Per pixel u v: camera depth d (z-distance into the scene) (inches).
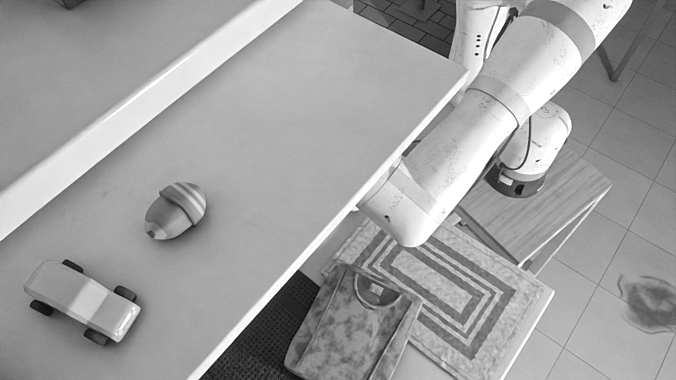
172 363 18.53
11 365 18.66
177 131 24.72
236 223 21.72
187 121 25.05
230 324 19.27
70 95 8.98
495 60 28.06
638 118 88.71
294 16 29.21
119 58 9.46
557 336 68.22
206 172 23.28
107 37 9.82
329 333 33.62
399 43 27.61
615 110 89.91
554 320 69.45
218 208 22.18
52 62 9.48
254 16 10.41
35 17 10.28
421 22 104.94
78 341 19.10
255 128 24.63
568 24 26.80
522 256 44.97
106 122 8.77
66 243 21.48
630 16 103.90
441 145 27.41
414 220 27.09
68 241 21.53
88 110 8.75
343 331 33.66
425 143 28.14
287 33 28.41
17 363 18.70
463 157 27.13
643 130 87.18
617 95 91.88
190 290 20.10
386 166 23.55
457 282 36.08
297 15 29.25
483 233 47.37
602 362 66.06
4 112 8.81
